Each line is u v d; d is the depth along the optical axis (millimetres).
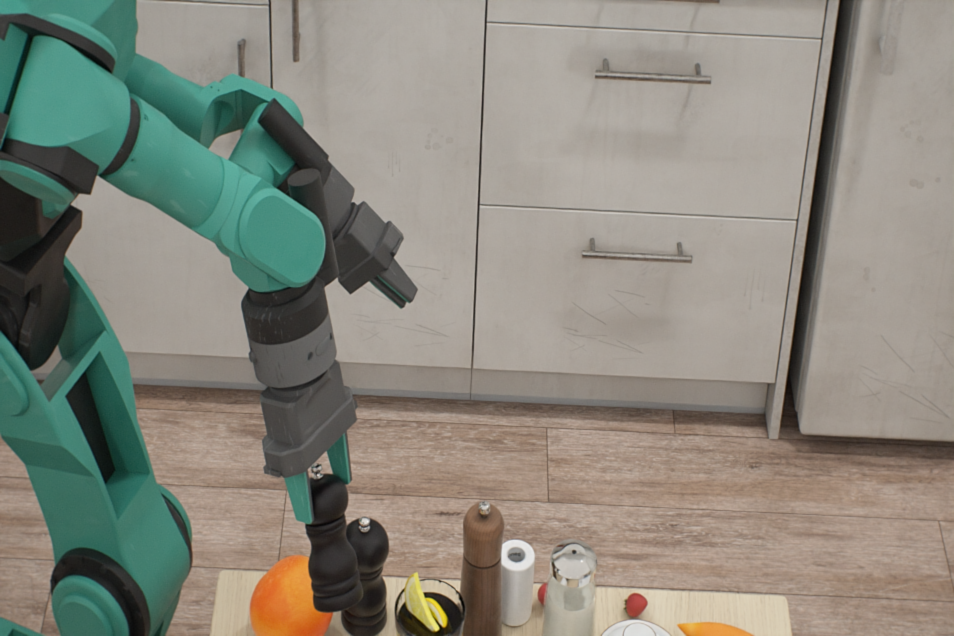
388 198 3479
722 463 3686
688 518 3579
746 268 3544
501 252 3533
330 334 2013
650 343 3630
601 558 3498
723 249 3524
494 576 2219
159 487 2590
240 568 3444
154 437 3670
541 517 3565
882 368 3601
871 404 3643
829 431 3676
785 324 3604
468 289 3574
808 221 3658
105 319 2468
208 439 3672
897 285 3509
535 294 3578
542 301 3586
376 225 2560
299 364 1983
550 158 3433
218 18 3304
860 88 3309
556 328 3616
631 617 2337
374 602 2274
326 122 3402
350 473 2106
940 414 3653
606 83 3357
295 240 1928
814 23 3294
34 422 2376
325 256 2008
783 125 3394
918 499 3640
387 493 3591
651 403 3780
